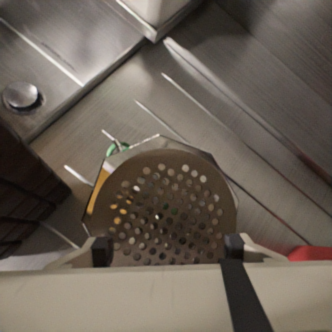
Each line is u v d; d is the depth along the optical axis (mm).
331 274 96
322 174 342
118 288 87
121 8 273
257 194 309
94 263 135
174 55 323
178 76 317
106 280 92
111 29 362
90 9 355
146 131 285
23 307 78
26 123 516
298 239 310
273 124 327
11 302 81
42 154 245
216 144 309
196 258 203
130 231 184
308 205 328
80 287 88
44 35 499
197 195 199
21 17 497
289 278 93
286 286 89
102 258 135
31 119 521
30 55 555
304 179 337
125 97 288
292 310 77
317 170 342
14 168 116
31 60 552
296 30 317
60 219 236
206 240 210
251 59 344
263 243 294
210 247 199
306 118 347
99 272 97
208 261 198
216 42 332
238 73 330
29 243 224
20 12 483
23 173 127
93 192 192
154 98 299
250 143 325
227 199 205
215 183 203
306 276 95
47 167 150
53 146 250
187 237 195
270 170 324
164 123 292
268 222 303
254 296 75
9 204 139
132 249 184
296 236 311
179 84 314
